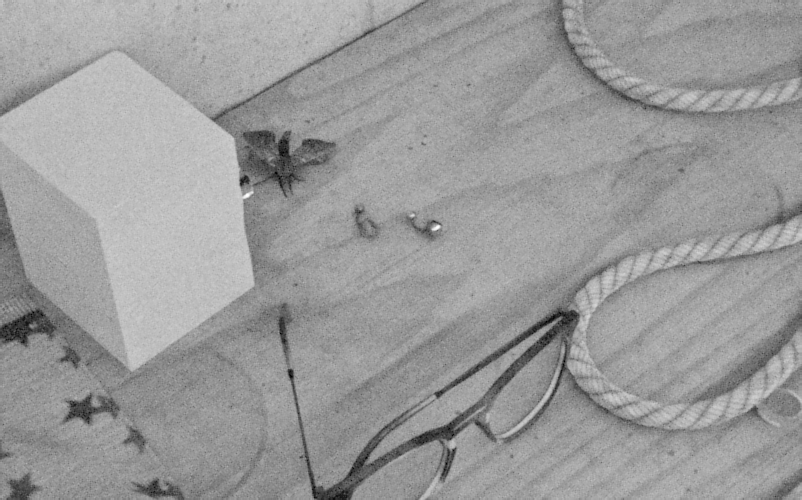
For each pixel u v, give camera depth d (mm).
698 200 773
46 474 663
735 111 816
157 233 678
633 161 793
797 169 785
